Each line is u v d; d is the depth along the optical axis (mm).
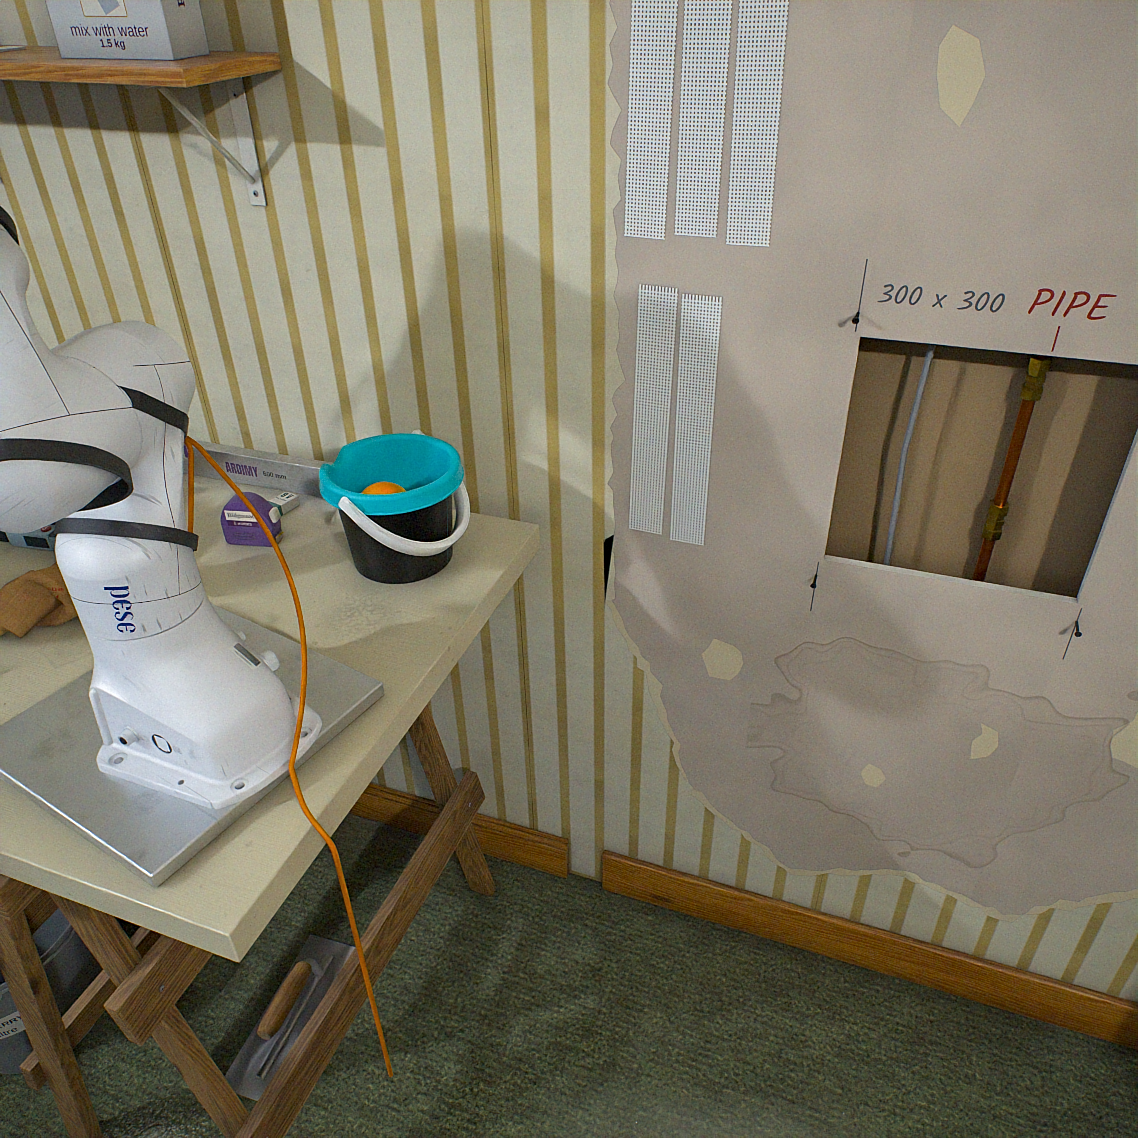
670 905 1676
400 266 1181
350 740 939
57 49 1134
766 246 1008
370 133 1099
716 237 1022
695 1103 1402
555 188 1056
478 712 1599
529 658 1483
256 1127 1142
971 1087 1413
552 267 1109
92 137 1241
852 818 1422
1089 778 1231
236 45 1099
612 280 1091
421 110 1062
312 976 1587
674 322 1091
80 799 856
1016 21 827
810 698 1324
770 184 972
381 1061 1465
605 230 1062
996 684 1203
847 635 1244
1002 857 1358
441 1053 1473
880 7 857
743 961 1595
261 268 1259
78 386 707
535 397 1216
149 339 796
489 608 1163
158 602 820
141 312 1378
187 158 1207
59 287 1409
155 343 799
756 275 1029
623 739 1506
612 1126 1377
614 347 1136
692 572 1278
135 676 840
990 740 1254
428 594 1148
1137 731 1167
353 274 1213
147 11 988
